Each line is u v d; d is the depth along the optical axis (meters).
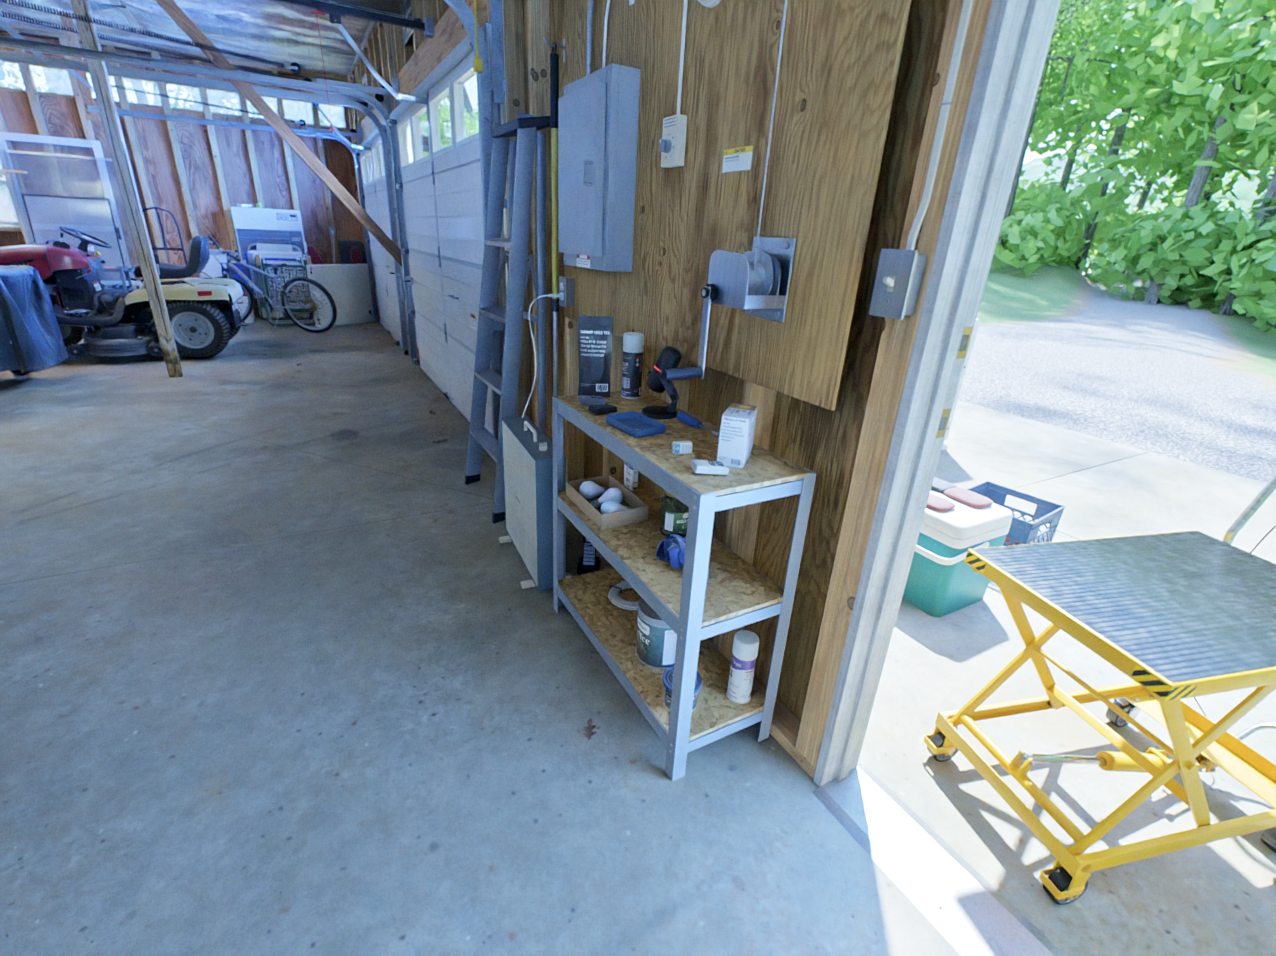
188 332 5.410
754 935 1.154
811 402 1.295
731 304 1.299
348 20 5.631
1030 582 1.233
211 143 7.331
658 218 1.722
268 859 1.246
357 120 7.722
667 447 1.428
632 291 1.919
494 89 2.699
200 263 5.481
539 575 2.169
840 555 1.302
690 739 1.458
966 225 0.987
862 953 1.134
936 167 0.980
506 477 2.478
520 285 2.443
